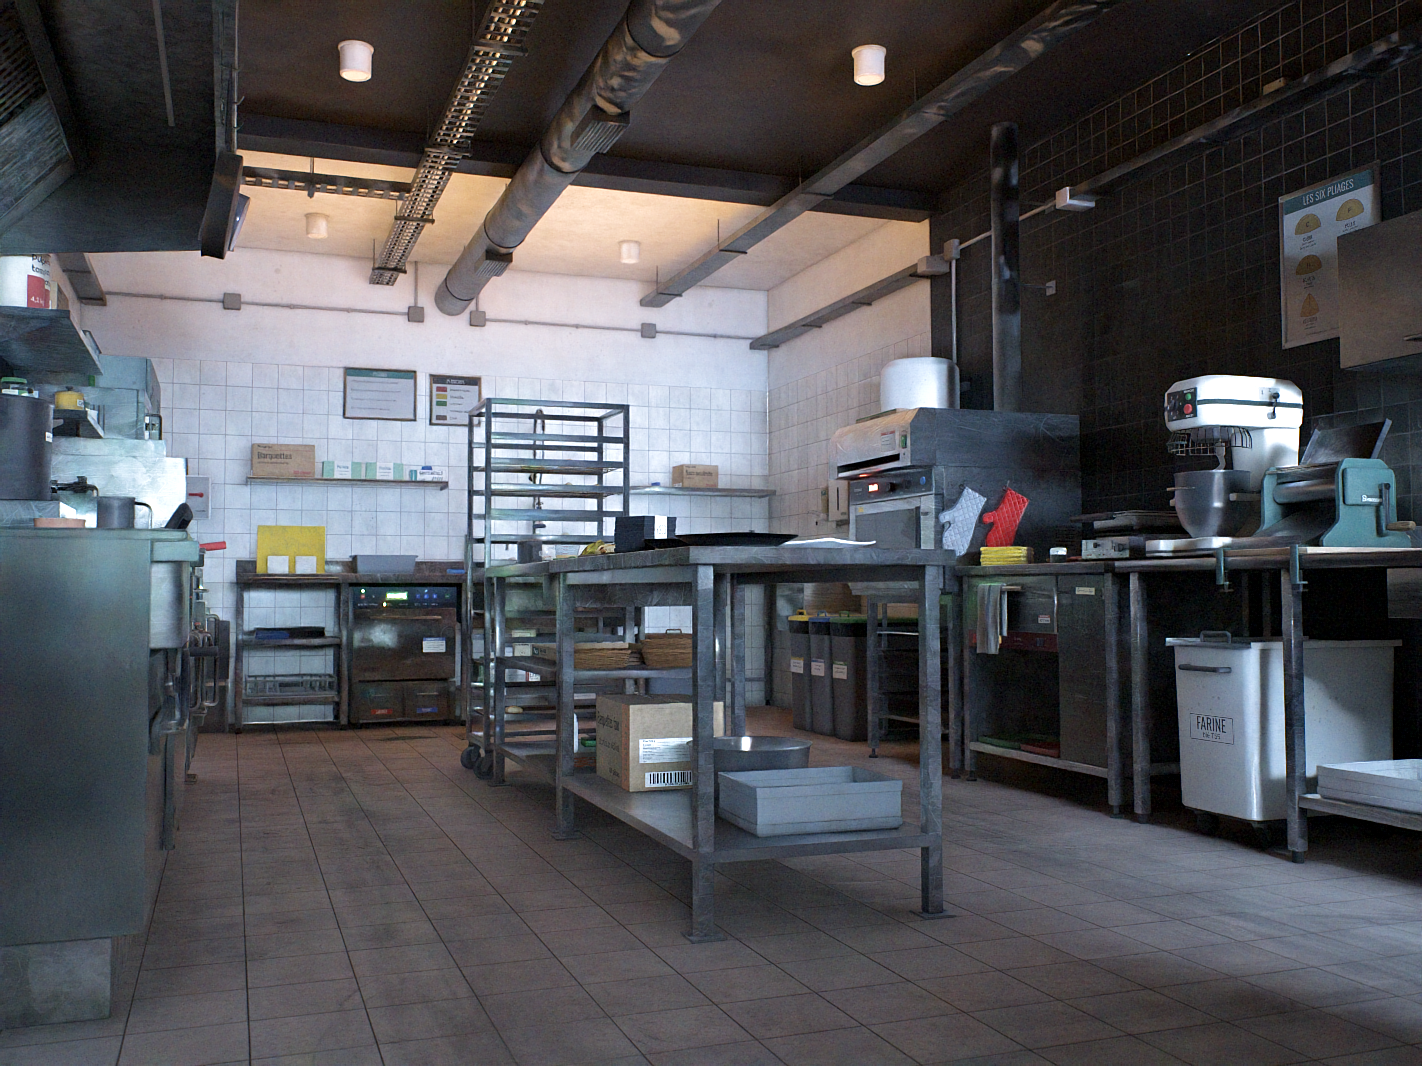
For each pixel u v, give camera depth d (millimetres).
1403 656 4220
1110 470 5641
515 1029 2363
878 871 3691
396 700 7642
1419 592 3367
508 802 4923
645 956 2835
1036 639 4949
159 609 2554
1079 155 5881
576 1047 2269
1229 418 4296
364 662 7589
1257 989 2589
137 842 2460
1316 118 4592
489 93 5266
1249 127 4838
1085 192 5608
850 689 6891
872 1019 2414
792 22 4917
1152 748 4642
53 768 2416
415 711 7676
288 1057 2224
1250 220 4884
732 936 3003
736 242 7340
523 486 5611
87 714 2440
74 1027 2380
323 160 6472
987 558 5360
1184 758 4223
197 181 4545
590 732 6083
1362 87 4406
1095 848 4013
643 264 8540
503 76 4984
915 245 7288
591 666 4501
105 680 2454
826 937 2988
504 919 3159
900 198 6964
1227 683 4038
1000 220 5940
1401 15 4263
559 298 8777
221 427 8000
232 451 8015
